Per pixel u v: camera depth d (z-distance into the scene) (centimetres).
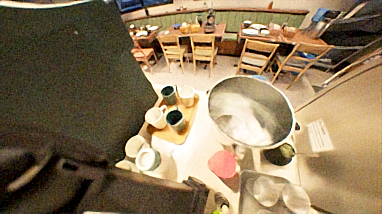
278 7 148.0
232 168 17.8
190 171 34.1
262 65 128.3
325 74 163.6
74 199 8.6
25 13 11.7
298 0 132.0
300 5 135.4
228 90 33.7
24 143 6.8
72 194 8.3
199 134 41.4
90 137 24.0
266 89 27.4
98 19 19.4
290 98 143.8
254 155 34.2
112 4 21.0
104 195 10.1
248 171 30.7
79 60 18.4
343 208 16.7
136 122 40.9
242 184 29.5
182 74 207.8
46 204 7.0
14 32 11.4
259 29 128.6
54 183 7.4
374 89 16.2
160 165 26.8
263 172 29.5
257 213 24.4
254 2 155.0
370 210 14.7
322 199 19.6
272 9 148.1
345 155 17.8
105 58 23.9
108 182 10.7
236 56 222.6
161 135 42.2
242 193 28.2
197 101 49.5
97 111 24.8
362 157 15.9
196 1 182.3
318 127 24.9
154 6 218.4
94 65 21.6
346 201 16.5
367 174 15.2
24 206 6.5
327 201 18.7
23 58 11.9
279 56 137.0
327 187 19.3
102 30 21.0
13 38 11.4
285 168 30.3
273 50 101.7
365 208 15.0
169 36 143.9
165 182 17.7
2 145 6.3
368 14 106.3
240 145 19.6
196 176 33.0
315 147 24.5
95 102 23.9
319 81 155.6
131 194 12.1
